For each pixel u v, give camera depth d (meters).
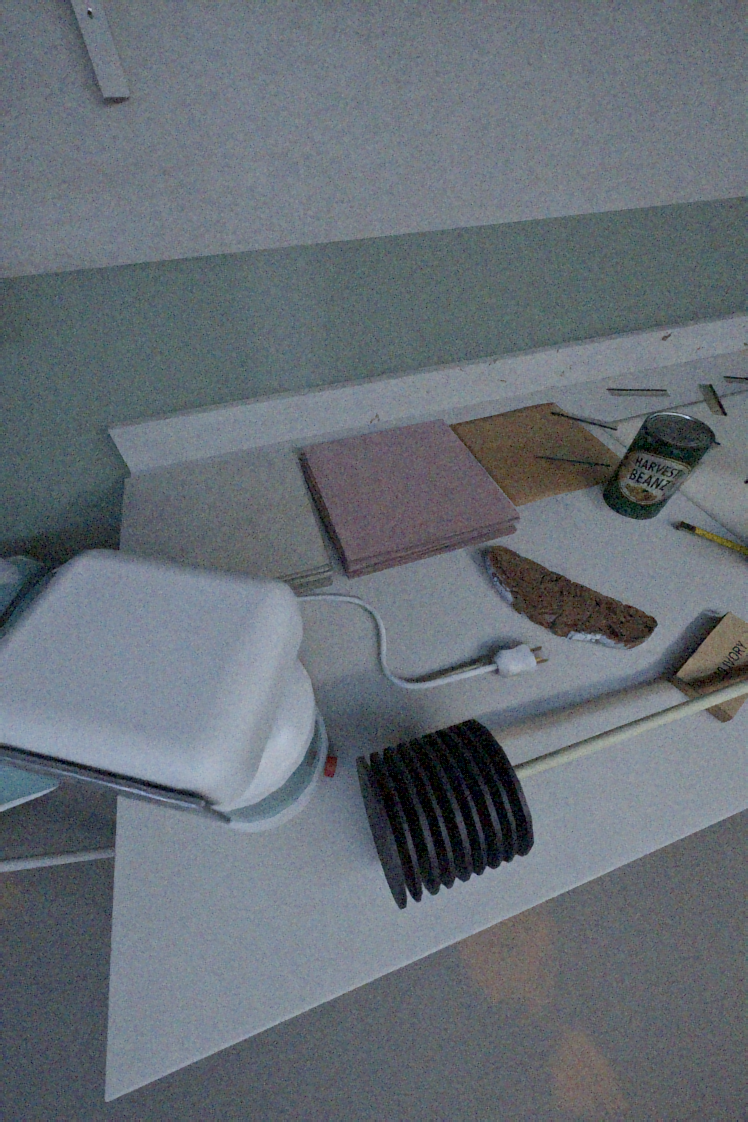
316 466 0.569
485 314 0.625
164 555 0.461
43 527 0.660
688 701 0.349
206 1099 0.794
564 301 0.650
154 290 0.479
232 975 0.274
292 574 0.447
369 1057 0.824
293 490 0.527
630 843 0.317
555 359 0.691
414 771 0.284
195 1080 0.808
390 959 0.278
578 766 0.351
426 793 0.266
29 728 0.144
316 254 0.502
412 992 0.880
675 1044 0.829
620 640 0.407
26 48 0.336
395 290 0.560
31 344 0.481
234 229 0.461
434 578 0.477
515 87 0.446
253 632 0.165
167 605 0.172
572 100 0.469
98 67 0.345
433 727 0.373
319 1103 0.789
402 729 0.372
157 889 0.303
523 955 0.913
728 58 0.485
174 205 0.431
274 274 0.504
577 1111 0.779
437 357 0.654
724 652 0.399
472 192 0.504
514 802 0.272
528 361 0.677
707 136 0.539
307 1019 0.857
